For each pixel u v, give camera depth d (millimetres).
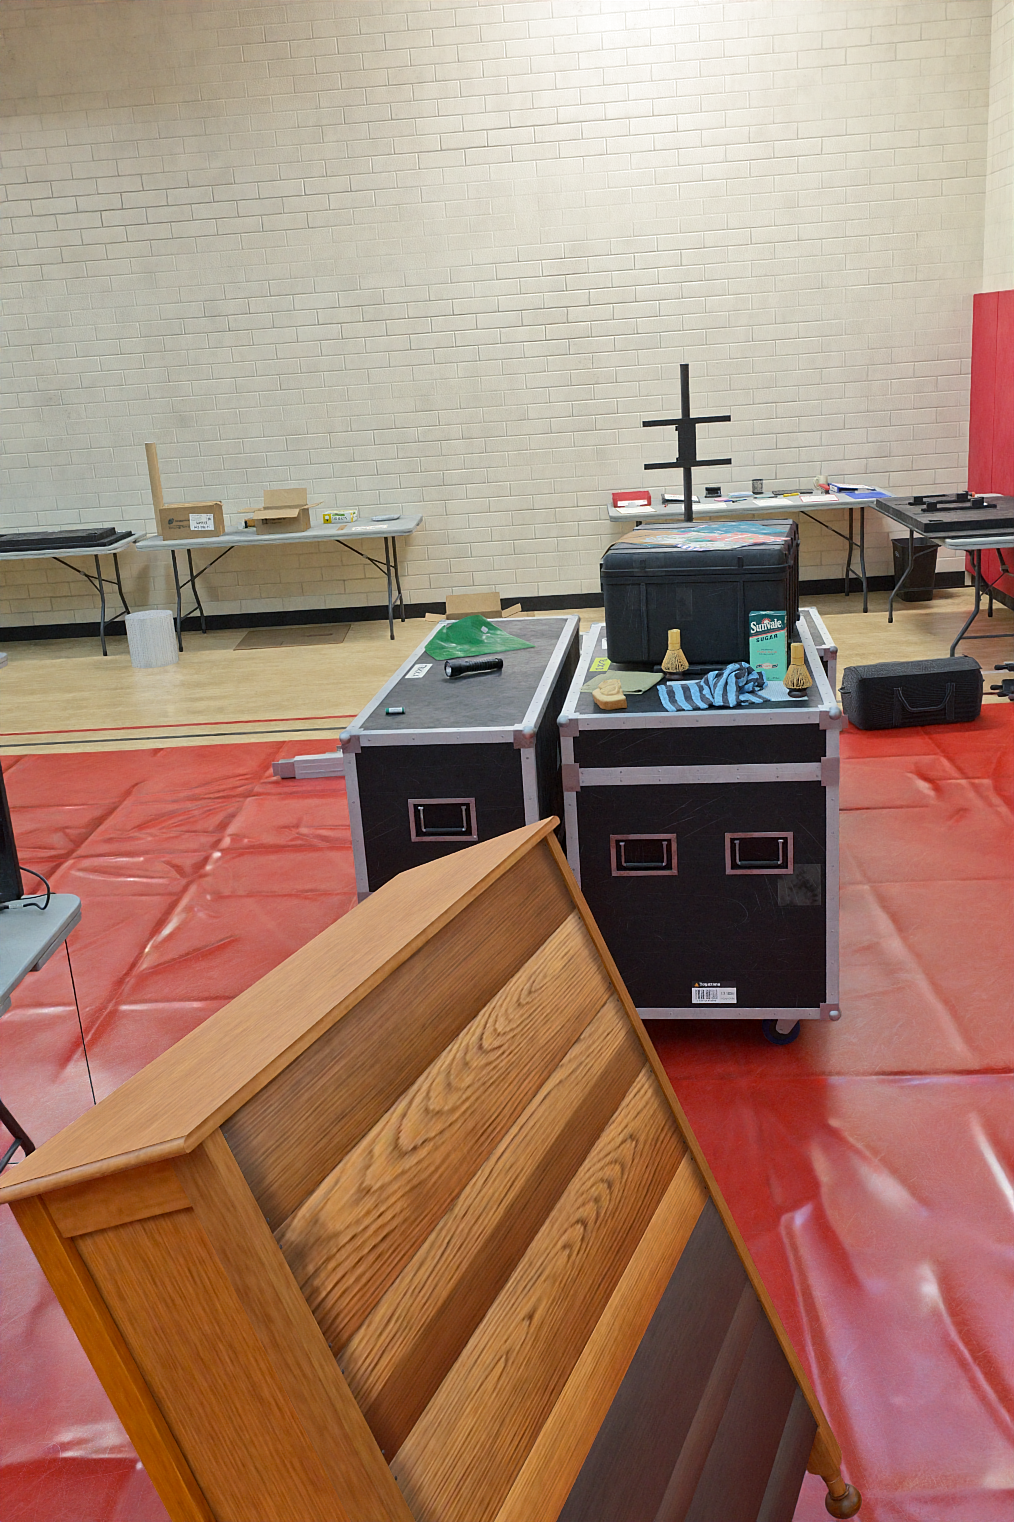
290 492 9199
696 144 8834
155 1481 1382
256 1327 1263
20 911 2922
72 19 8792
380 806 3309
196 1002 4110
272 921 4665
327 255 9131
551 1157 1698
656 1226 1855
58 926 2833
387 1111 1464
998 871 4657
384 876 3362
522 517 9571
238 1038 1497
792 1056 3571
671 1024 3780
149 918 4765
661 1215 1877
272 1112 1319
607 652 3736
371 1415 1293
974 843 4917
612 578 3651
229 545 8917
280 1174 1300
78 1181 1268
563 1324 1600
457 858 2015
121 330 9332
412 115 8862
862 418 9276
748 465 9399
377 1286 1359
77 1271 1346
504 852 1882
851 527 9245
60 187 9086
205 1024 1658
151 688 8210
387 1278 1375
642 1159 1885
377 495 9573
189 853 5374
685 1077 3506
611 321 9170
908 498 8019
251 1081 1298
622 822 3370
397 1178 1440
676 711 3308
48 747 7061
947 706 6315
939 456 9325
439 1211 1479
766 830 3327
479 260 9097
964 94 8682
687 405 7477
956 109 8708
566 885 1970
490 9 8665
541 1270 1599
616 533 9574
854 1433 2351
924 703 6305
